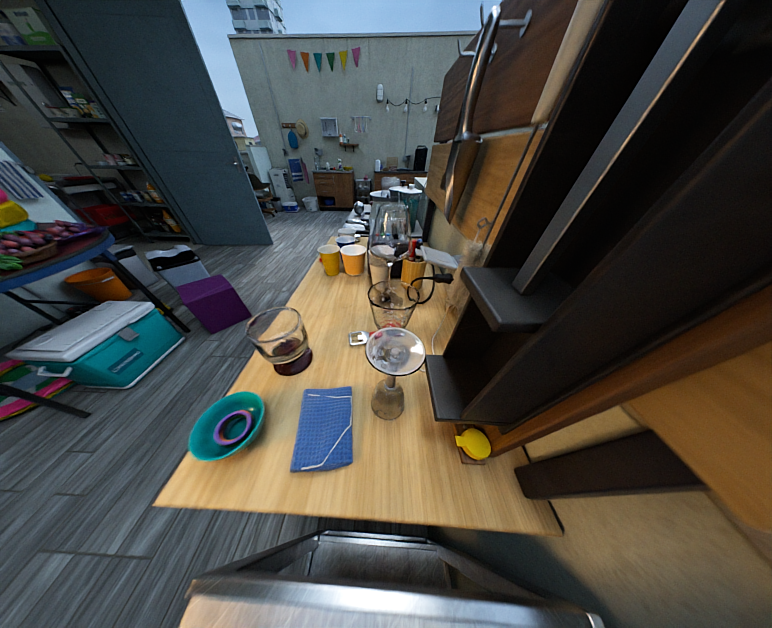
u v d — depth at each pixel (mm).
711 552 124
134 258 1916
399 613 169
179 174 2327
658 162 103
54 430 1006
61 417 1053
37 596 638
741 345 84
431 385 236
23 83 2036
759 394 85
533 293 134
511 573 295
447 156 517
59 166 2657
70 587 650
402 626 171
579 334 104
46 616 611
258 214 2666
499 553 323
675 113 98
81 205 2656
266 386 340
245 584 180
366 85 3588
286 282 2126
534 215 137
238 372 1259
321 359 384
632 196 113
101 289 1714
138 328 1185
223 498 231
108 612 616
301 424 282
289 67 3499
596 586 185
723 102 84
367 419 298
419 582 478
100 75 1810
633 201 112
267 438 279
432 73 3453
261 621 173
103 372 1050
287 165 4486
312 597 174
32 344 954
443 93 581
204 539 725
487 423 208
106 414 1063
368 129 3989
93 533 739
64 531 744
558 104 103
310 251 2793
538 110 164
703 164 56
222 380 1215
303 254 2710
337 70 3489
